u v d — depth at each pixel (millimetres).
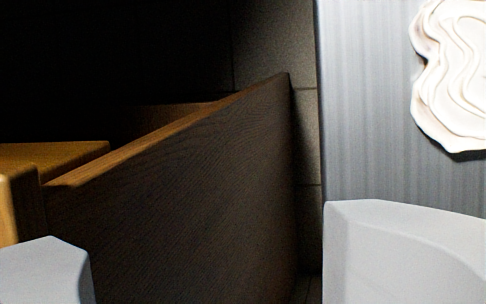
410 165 213
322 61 213
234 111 652
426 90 195
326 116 216
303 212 1169
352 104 213
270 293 860
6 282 75
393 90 208
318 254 1181
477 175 208
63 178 308
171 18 1145
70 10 1194
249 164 727
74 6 1188
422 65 204
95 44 1195
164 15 1147
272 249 884
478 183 208
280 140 985
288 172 1073
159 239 412
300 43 1097
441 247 74
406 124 210
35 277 76
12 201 238
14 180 240
